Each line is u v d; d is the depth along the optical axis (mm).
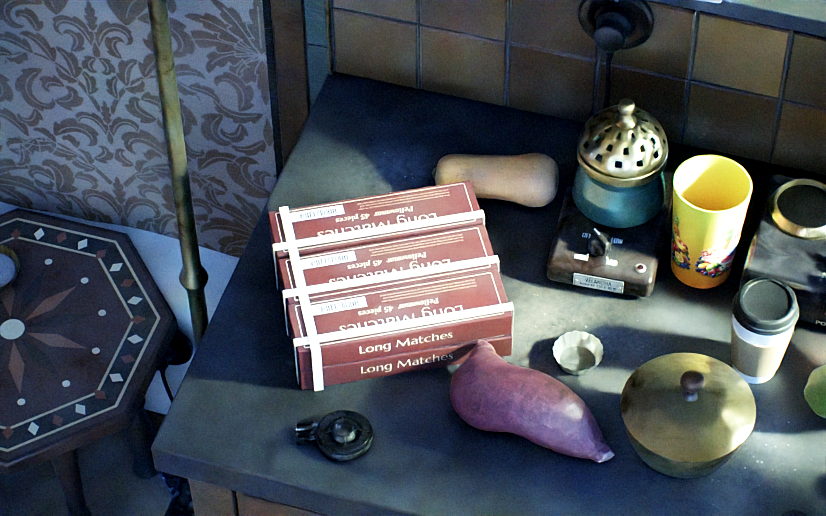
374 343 1948
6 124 2546
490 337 1983
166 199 2572
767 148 2161
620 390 1976
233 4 2273
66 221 2589
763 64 2074
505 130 2216
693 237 2003
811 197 2050
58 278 2523
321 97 2252
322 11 2232
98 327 2470
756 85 2099
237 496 2007
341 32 2224
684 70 2112
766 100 2109
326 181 2166
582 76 2167
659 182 2063
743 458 1919
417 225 2040
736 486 1897
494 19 2140
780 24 1837
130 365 2430
